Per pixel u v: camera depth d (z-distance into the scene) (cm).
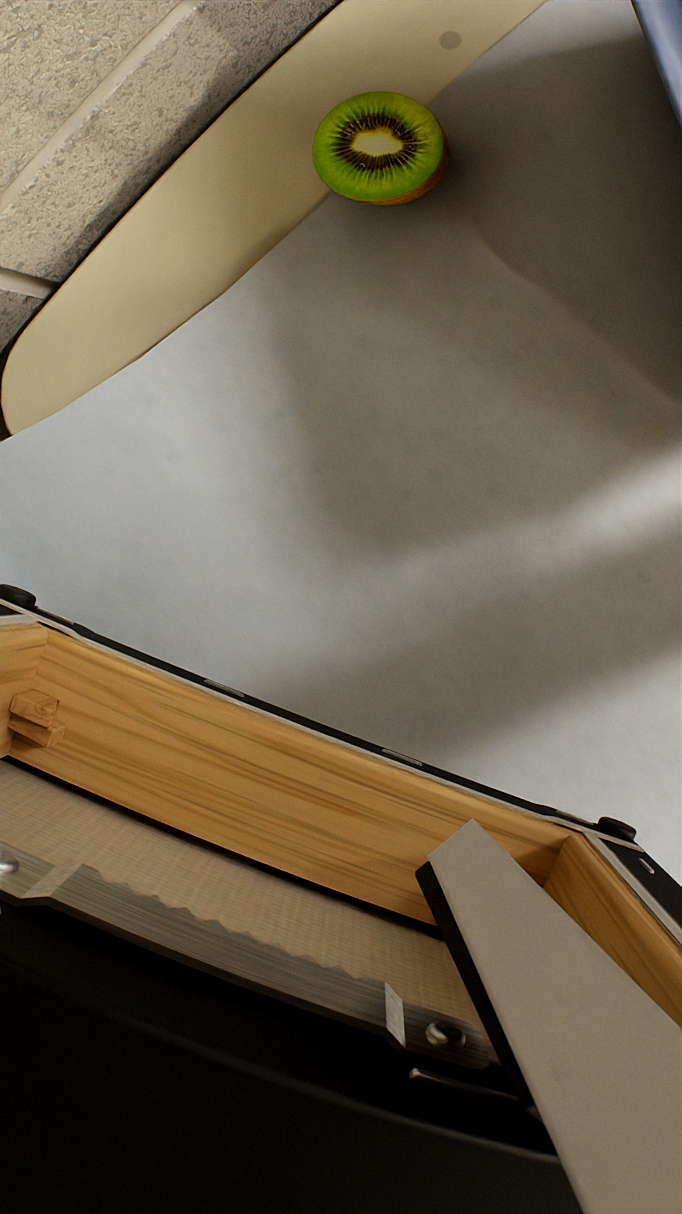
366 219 38.3
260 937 15.7
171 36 34.6
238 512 38.4
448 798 18.7
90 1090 5.7
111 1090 5.7
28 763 19.0
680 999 10.7
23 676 18.3
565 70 35.0
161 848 18.3
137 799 18.9
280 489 38.8
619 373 36.3
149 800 18.9
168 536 37.5
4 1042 5.7
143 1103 5.6
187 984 6.4
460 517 38.4
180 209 40.8
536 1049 5.2
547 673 37.8
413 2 36.4
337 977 7.1
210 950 6.7
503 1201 5.6
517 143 36.1
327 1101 5.6
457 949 7.0
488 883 7.2
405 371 38.6
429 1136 5.6
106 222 43.9
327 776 18.8
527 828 18.7
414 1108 5.7
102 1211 5.7
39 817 17.2
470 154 36.7
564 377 36.9
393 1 36.7
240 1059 5.6
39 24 29.0
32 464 36.6
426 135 34.1
